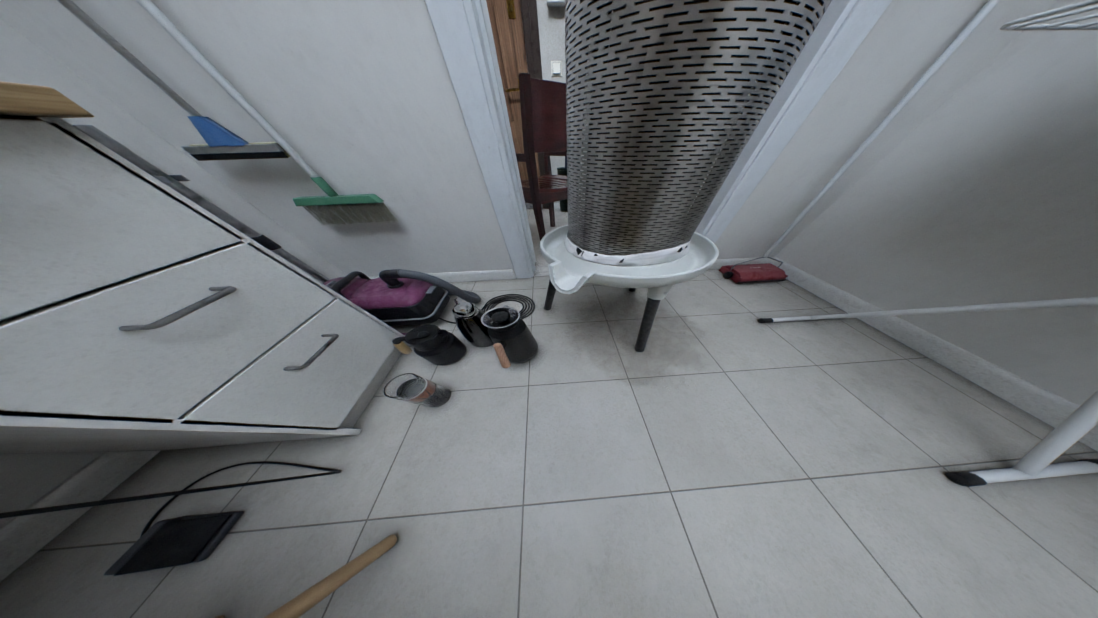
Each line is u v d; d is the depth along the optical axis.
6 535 0.375
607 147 0.313
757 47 0.219
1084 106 0.471
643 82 0.244
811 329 0.808
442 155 0.657
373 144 0.622
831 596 0.340
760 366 0.682
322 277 0.893
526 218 1.022
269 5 0.422
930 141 0.661
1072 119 0.483
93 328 0.246
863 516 0.410
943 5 0.480
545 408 0.588
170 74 0.487
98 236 0.254
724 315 0.881
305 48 0.469
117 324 0.260
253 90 0.516
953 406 0.571
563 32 1.341
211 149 0.564
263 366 0.383
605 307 0.938
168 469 0.492
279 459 0.504
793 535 0.392
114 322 0.258
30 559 0.387
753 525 0.403
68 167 0.242
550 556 0.378
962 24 0.505
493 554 0.381
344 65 0.493
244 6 0.421
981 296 0.607
